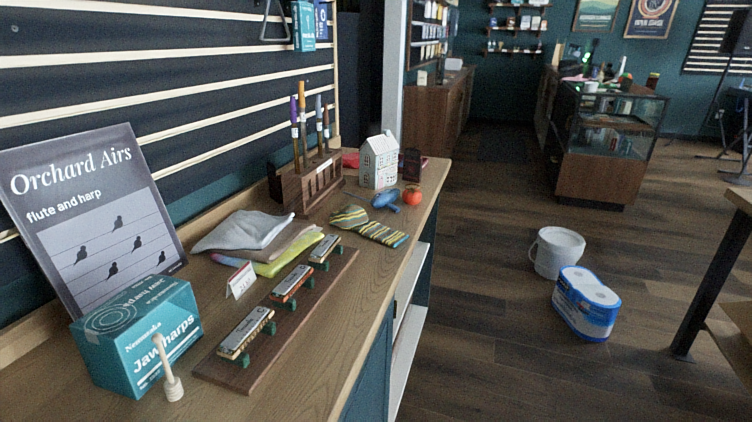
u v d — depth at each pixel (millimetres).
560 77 3867
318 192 1085
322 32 1240
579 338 1800
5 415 478
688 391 1542
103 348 467
